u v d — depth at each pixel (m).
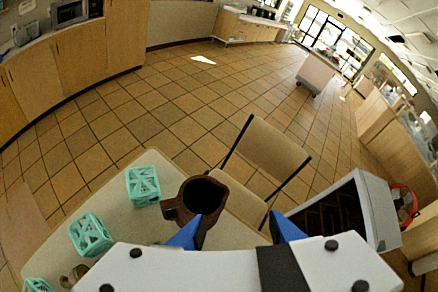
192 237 0.104
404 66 3.969
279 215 0.118
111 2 0.971
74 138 1.220
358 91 6.164
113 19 1.172
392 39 2.727
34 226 0.656
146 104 1.732
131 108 1.638
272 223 0.116
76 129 1.278
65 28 0.810
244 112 2.122
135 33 1.545
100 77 1.574
